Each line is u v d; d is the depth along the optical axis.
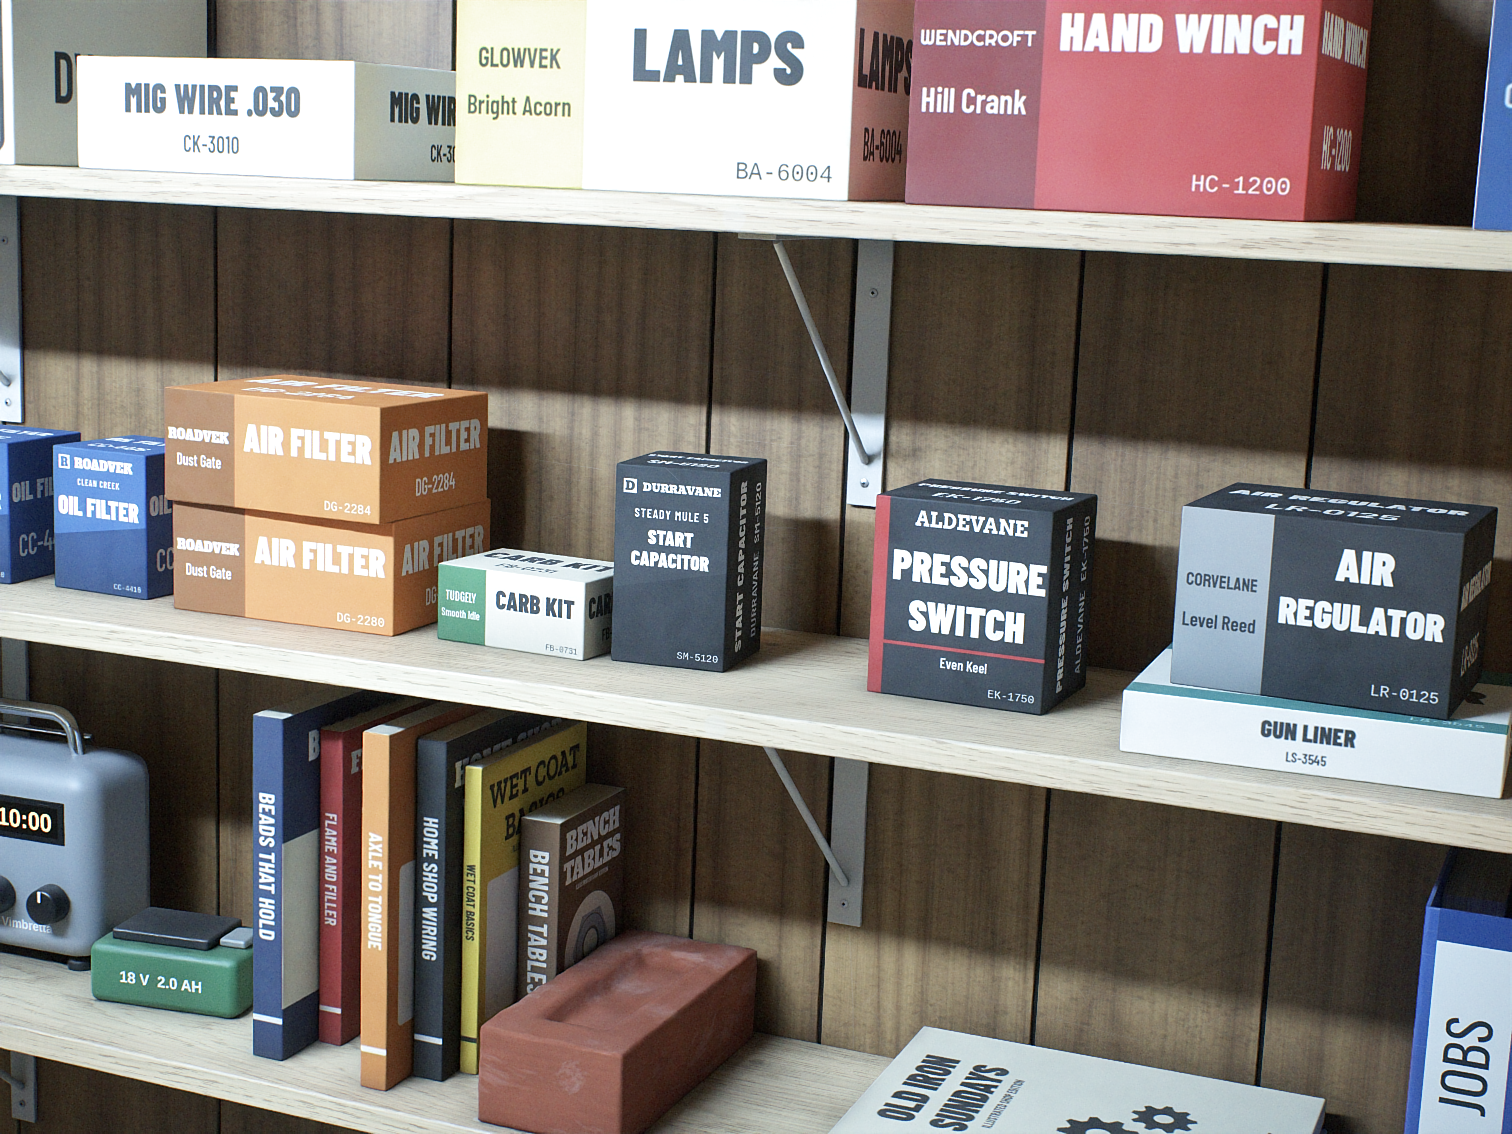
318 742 1.485
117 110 1.400
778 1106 1.445
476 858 1.449
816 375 1.482
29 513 1.573
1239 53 1.152
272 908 1.468
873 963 1.529
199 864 1.740
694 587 1.372
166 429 1.473
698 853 1.569
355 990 1.523
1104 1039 1.473
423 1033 1.461
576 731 1.559
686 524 1.367
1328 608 1.190
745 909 1.561
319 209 1.337
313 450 1.427
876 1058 1.530
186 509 1.485
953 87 1.216
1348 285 1.341
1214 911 1.431
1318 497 1.269
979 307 1.432
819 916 1.540
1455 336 1.322
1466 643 1.202
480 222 1.562
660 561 1.376
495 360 1.573
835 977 1.542
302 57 1.597
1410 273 1.326
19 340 1.727
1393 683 1.181
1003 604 1.296
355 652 1.392
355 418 1.410
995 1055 1.450
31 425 1.740
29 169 1.415
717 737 1.287
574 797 1.540
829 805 1.528
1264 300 1.362
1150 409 1.399
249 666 1.406
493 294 1.566
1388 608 1.177
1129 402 1.403
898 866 1.511
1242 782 1.172
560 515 1.572
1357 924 1.397
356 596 1.446
